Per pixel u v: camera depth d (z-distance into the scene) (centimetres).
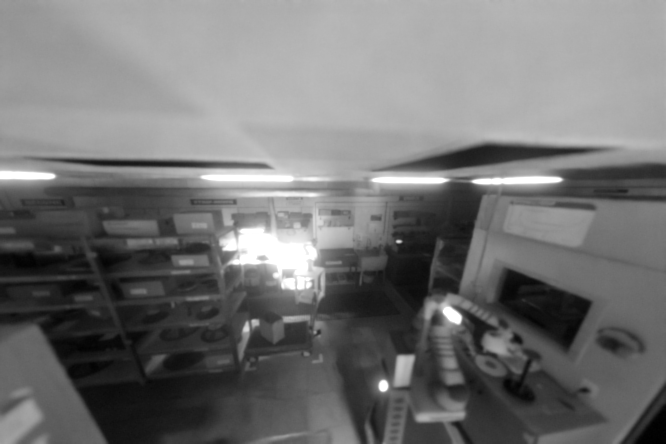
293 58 21.5
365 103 32.9
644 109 34.7
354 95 30.0
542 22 16.6
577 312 243.1
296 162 111.9
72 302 176.8
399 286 422.6
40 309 171.0
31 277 162.1
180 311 213.6
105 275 169.5
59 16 16.6
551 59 21.3
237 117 40.3
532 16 16.0
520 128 46.3
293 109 35.9
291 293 391.8
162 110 36.9
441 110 35.6
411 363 117.5
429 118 39.9
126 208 364.4
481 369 149.5
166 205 374.1
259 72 24.2
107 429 170.7
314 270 340.0
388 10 15.5
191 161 106.3
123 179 351.4
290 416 181.3
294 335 246.6
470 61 21.7
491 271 186.9
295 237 425.5
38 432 71.8
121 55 21.5
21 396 67.9
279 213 385.1
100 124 45.4
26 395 69.1
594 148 65.7
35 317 202.3
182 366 218.0
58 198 346.9
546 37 18.2
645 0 14.6
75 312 207.2
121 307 212.0
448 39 18.5
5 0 15.2
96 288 183.8
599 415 119.6
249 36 18.5
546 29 17.3
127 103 33.8
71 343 195.8
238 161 101.2
